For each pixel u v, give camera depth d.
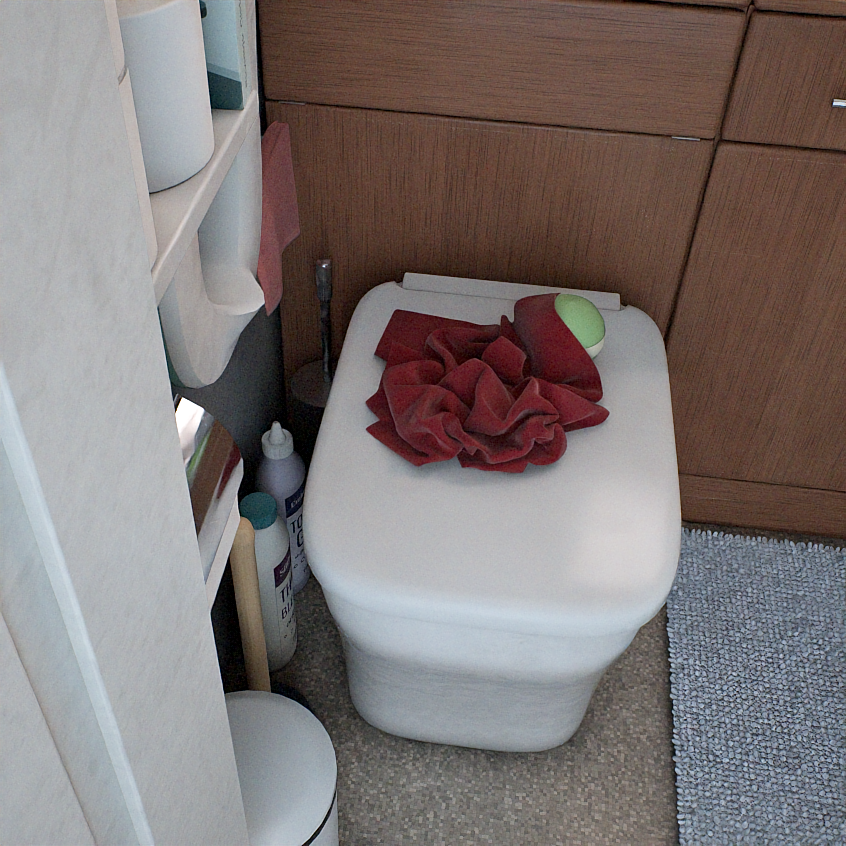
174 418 0.457
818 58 1.014
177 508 0.480
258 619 1.039
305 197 1.198
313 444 1.325
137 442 0.420
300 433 1.329
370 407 1.007
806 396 1.306
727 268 1.191
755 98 1.049
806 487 1.425
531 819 1.155
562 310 1.012
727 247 1.172
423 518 0.906
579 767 1.204
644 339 1.112
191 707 0.555
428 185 1.167
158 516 0.458
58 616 0.392
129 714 0.463
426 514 0.909
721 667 1.293
